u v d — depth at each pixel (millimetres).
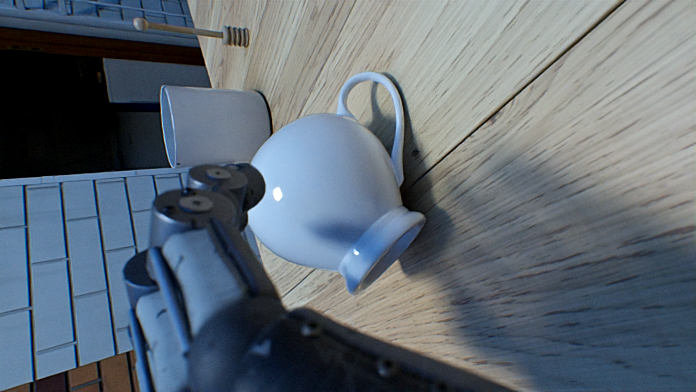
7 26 1666
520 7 139
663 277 113
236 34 384
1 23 1645
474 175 168
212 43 520
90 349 1159
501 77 150
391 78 207
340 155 164
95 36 1858
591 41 121
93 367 1142
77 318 1182
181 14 1868
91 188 1390
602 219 125
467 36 161
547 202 140
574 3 123
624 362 125
